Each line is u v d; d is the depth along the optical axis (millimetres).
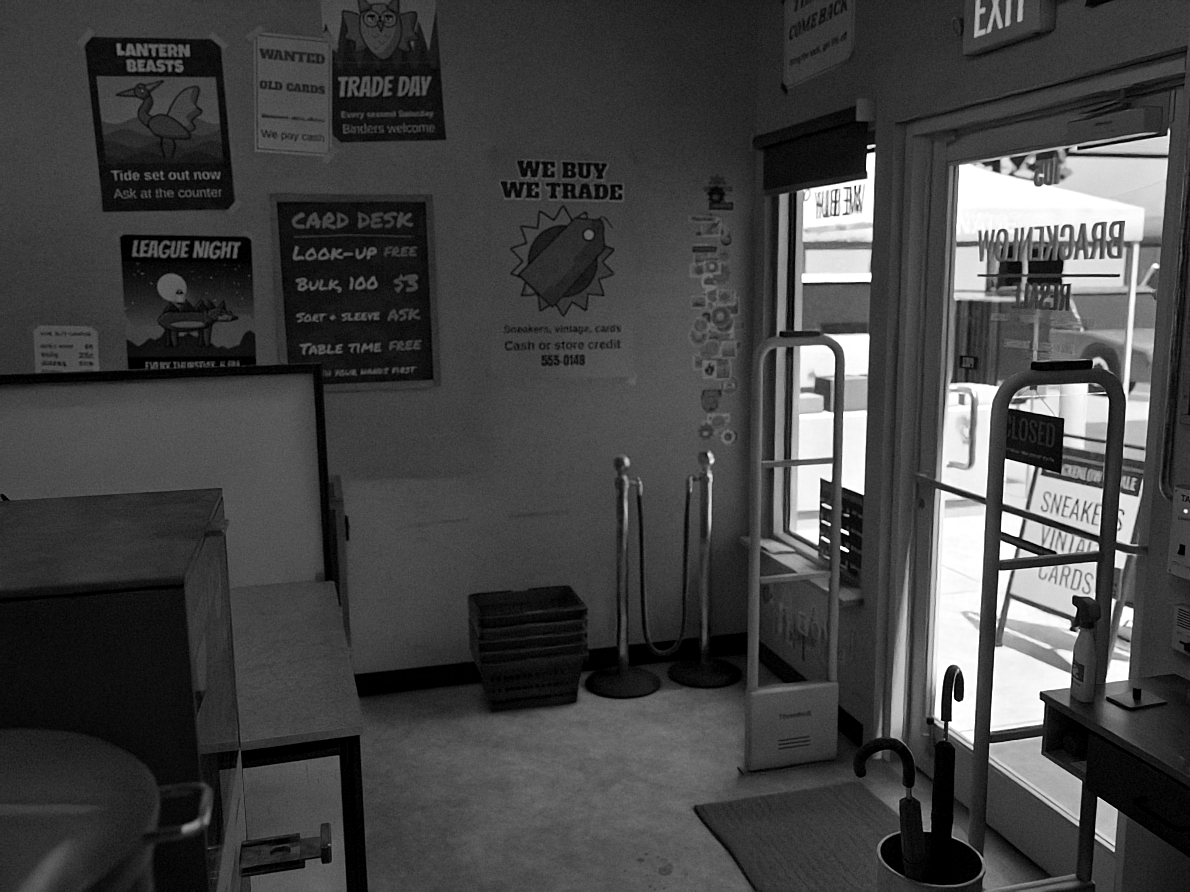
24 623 956
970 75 2958
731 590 4688
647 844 3176
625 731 3959
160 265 3862
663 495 4531
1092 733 2106
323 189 3972
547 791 3507
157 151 3801
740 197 4410
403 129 4012
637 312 4371
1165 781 1920
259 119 3871
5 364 3782
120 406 3243
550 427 4351
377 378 4125
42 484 3211
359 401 4131
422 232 4082
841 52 3655
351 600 4246
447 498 4284
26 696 967
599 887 2957
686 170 4331
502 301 4215
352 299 4053
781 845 3150
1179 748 1984
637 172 4278
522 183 4162
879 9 3404
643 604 4374
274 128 3889
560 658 4132
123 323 3863
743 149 4380
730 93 4328
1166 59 2336
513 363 4266
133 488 3291
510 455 4325
